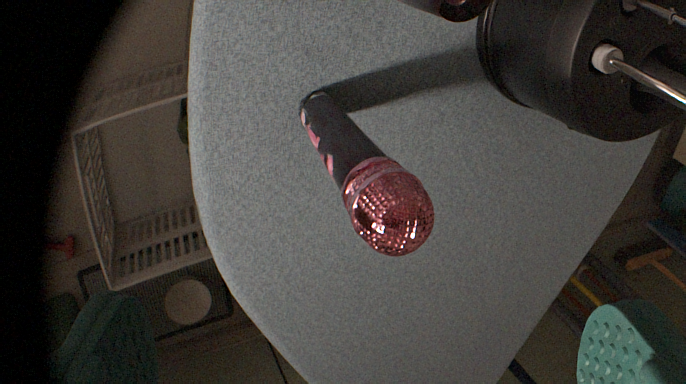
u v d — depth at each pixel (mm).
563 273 478
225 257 220
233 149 188
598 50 218
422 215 155
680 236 2237
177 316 957
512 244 396
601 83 236
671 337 89
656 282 2024
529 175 356
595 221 456
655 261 2027
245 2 145
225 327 1161
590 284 1877
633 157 429
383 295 331
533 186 367
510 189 353
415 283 347
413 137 266
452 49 243
